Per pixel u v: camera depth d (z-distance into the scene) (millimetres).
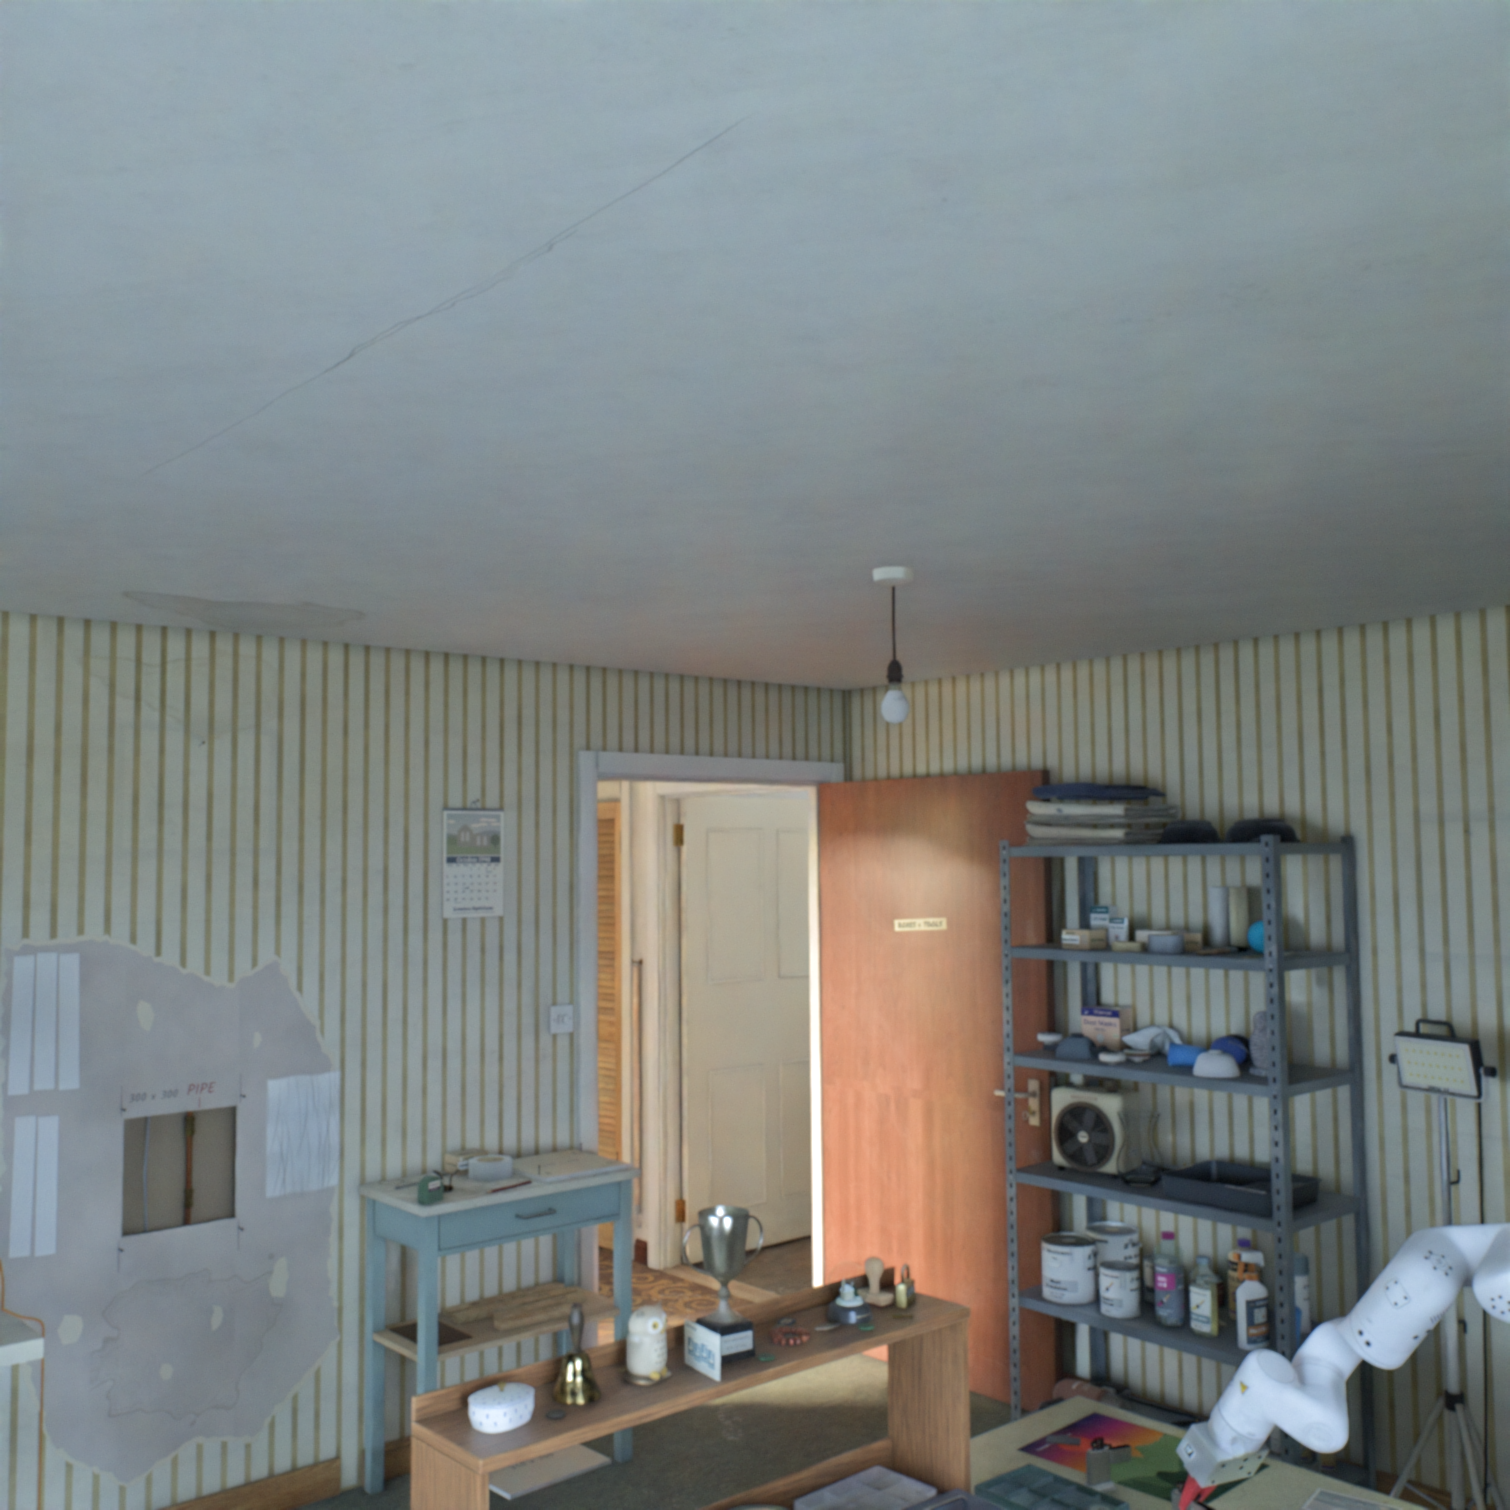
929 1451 2363
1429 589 3584
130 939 3855
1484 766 3850
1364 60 1183
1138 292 1668
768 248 1537
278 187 1388
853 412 2109
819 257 1562
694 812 6554
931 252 1552
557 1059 4691
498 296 1662
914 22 1123
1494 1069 3498
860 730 5574
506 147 1314
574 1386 1932
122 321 1728
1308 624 4119
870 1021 5257
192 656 4004
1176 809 4451
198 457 2312
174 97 1223
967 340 1818
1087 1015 4564
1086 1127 4337
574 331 1775
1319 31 1140
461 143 1306
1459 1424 3521
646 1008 6504
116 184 1379
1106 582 3452
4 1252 3618
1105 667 4752
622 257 1557
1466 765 3885
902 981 5148
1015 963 4779
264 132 1283
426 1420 1878
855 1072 5303
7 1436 3598
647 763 4972
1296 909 4228
